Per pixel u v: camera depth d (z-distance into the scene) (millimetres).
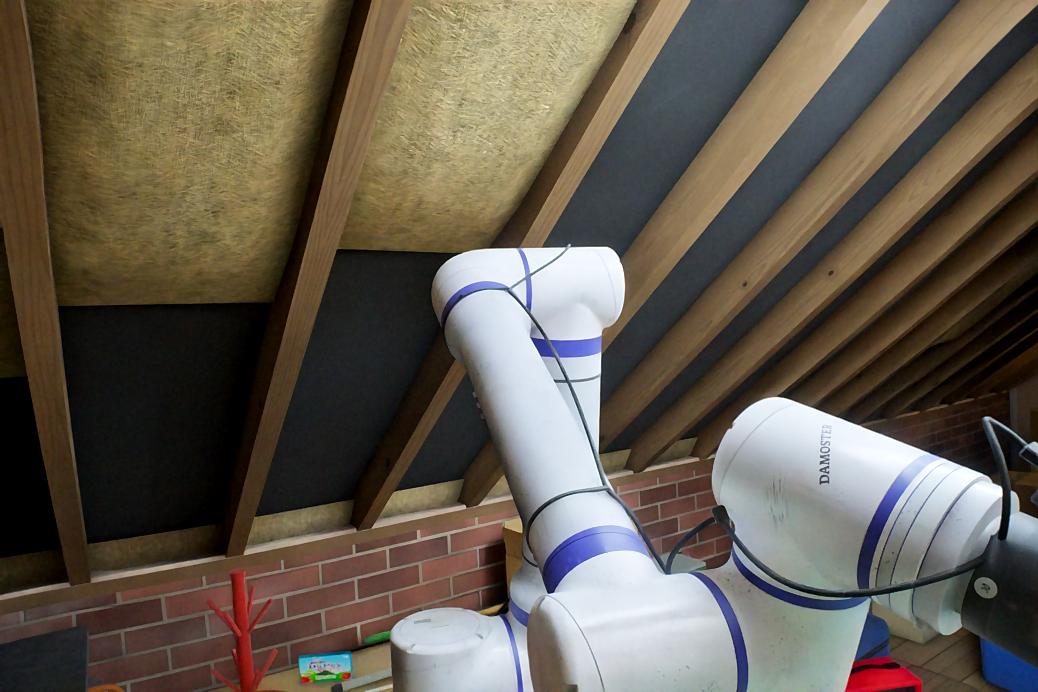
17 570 1649
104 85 757
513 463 606
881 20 1261
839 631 445
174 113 821
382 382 1647
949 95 1554
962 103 1609
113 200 885
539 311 910
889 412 3836
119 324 1163
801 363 2540
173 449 1530
